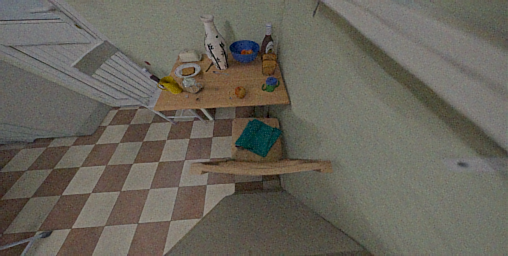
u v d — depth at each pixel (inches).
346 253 10.10
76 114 48.30
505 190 4.48
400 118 7.47
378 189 9.13
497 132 2.75
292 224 15.60
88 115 51.85
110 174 43.99
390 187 8.30
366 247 10.53
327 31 13.45
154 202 39.31
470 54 3.01
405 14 4.16
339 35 11.79
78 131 48.50
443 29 3.39
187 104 25.27
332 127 13.80
